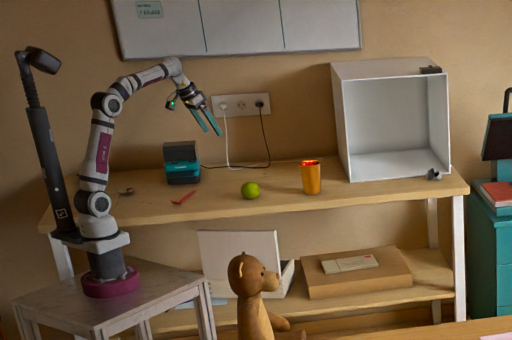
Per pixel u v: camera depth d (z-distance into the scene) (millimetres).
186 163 3339
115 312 2674
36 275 3673
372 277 3485
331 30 3509
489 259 3640
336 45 3537
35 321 2753
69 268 3080
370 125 3658
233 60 3487
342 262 3604
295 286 3574
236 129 3599
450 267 4081
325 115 3655
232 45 3451
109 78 3418
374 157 3634
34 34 3305
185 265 3792
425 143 3744
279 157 3685
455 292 3461
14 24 3279
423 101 3666
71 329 2660
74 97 3420
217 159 3633
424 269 3700
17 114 3404
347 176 3408
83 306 2720
